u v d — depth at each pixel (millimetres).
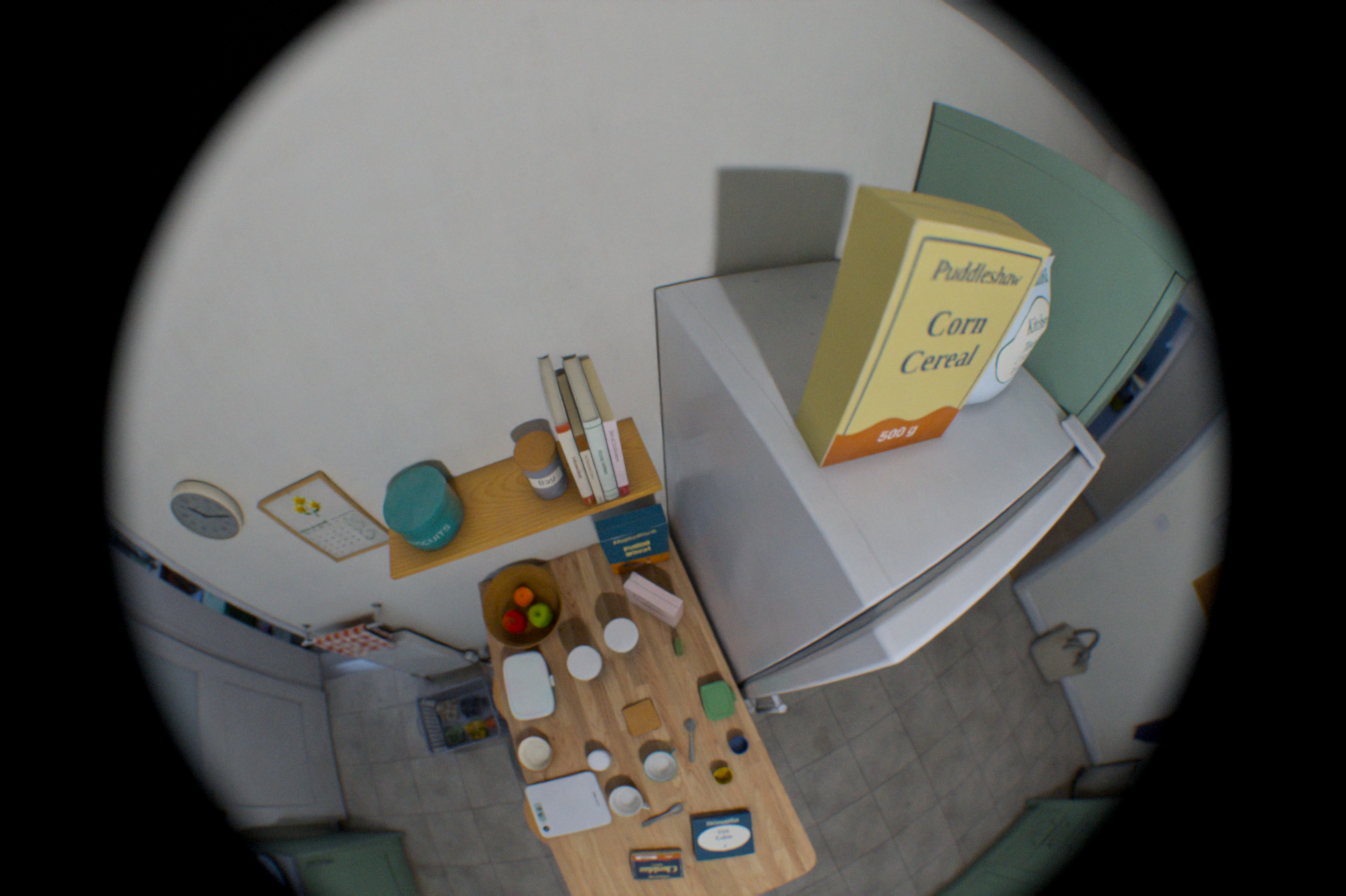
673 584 1226
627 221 540
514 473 817
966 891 774
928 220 189
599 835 783
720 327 566
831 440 378
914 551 355
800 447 435
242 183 215
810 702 1728
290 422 518
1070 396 458
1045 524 360
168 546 474
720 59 360
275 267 331
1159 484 850
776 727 1669
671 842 771
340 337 470
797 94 425
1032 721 1411
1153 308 244
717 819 781
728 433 543
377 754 1495
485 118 340
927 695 1659
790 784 1489
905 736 1550
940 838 1152
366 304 457
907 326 265
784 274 665
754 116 448
